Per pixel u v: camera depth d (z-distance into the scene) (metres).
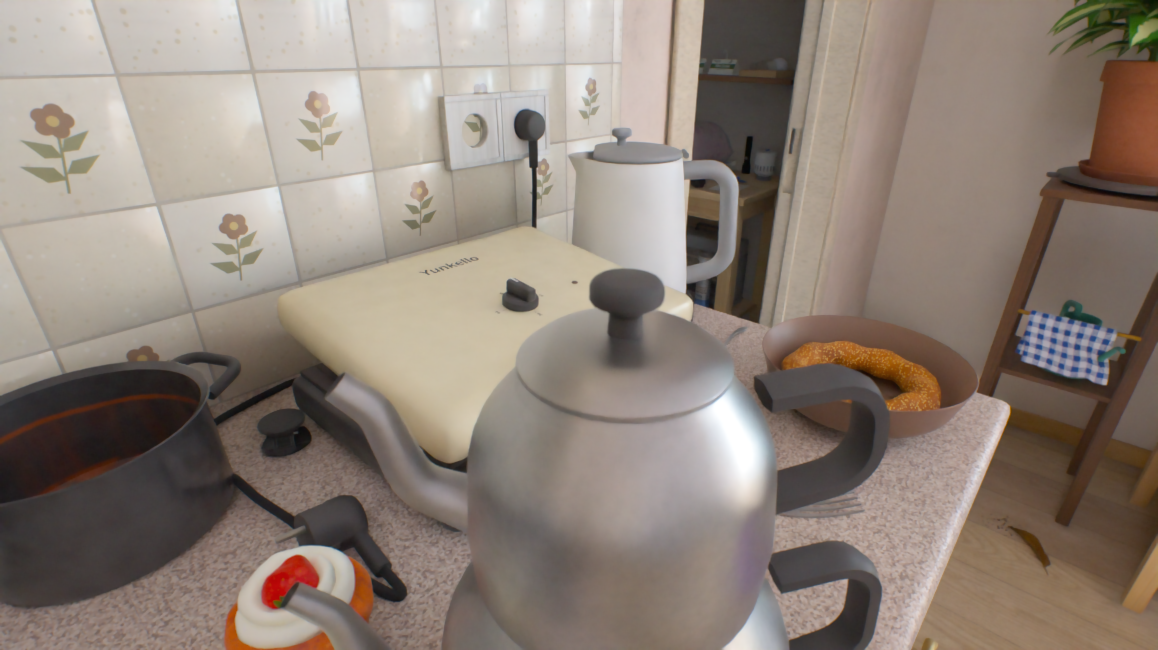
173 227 0.510
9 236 0.434
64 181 0.448
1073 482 1.658
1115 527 1.706
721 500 0.183
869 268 2.279
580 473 0.179
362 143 0.614
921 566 0.411
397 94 0.627
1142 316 1.664
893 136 2.009
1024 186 1.914
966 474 0.500
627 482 0.177
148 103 0.472
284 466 0.500
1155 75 1.311
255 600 0.305
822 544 0.283
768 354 0.601
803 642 0.311
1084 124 1.769
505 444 0.195
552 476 0.181
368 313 0.477
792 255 1.841
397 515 0.450
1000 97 1.880
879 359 0.601
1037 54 1.788
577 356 0.194
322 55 0.560
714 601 0.191
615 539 0.175
